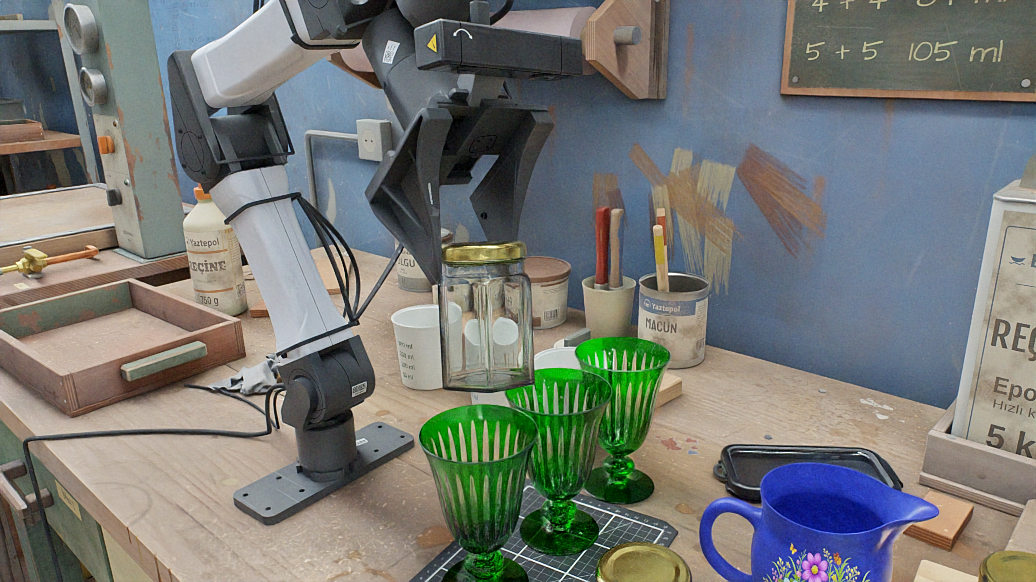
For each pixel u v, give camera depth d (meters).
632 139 1.198
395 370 1.084
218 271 1.278
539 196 1.364
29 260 1.563
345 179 1.765
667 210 1.184
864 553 0.524
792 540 0.536
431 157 0.508
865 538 0.516
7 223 1.840
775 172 1.049
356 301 0.904
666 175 1.172
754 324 1.133
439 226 0.528
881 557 0.533
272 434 0.913
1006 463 0.724
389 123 1.596
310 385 0.745
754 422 0.915
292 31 0.618
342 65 1.454
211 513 0.761
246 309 1.341
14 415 0.988
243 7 1.879
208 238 1.257
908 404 0.950
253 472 0.833
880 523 0.567
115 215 1.728
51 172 3.253
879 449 0.849
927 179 0.923
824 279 1.042
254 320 1.295
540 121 0.548
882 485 0.566
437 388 1.021
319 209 1.874
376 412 0.962
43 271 1.614
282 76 0.692
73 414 0.965
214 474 0.830
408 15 0.544
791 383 1.015
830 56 0.956
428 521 0.740
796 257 1.062
